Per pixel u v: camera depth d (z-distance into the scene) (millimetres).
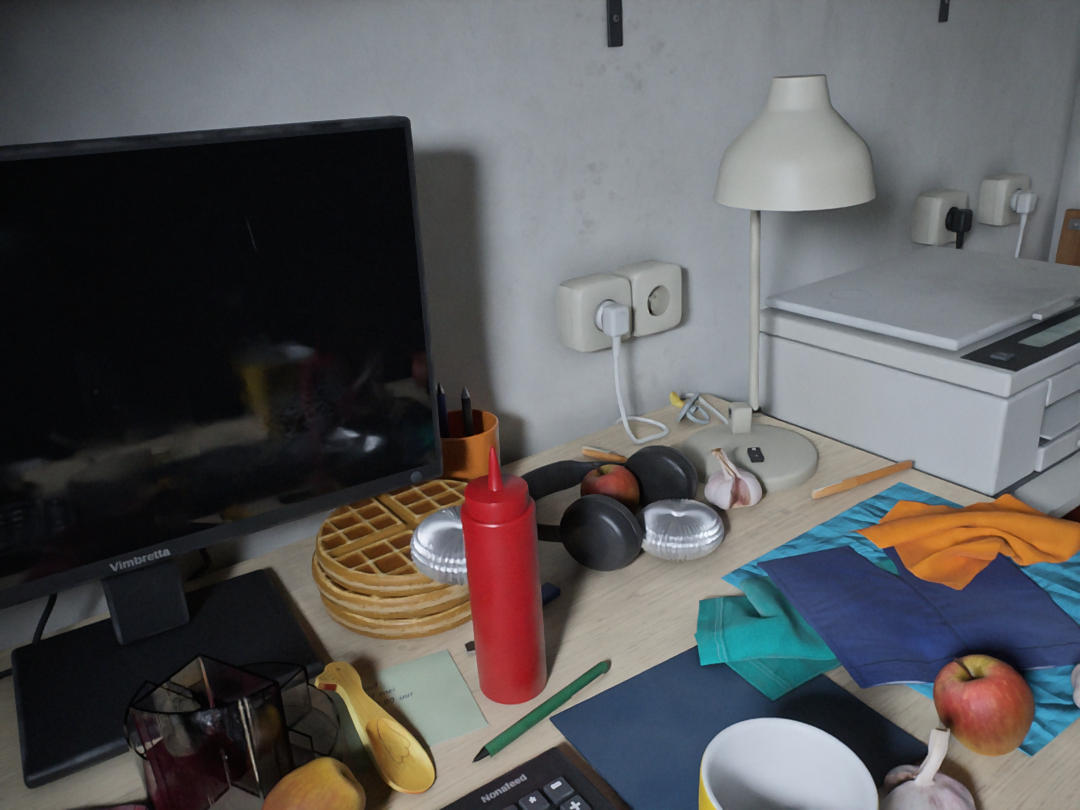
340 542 771
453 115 911
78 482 649
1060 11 1531
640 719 644
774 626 693
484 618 644
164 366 657
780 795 505
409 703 678
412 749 624
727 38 1101
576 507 814
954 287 1155
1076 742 602
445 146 916
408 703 678
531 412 1086
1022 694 572
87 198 598
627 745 621
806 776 493
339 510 822
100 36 710
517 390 1063
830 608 734
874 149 1337
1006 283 1156
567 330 1058
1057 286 1129
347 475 767
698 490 967
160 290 640
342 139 678
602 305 1042
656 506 866
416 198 727
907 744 606
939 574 774
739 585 795
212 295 661
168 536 698
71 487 647
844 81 1253
